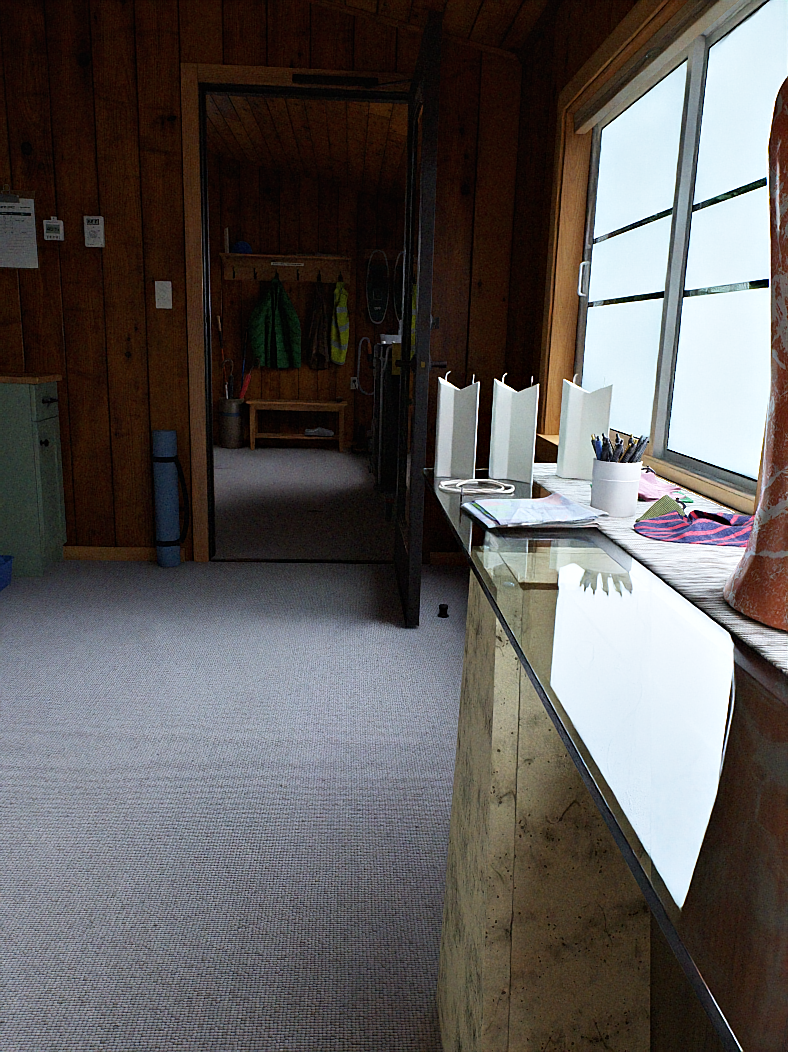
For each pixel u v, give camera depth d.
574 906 0.960
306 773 2.017
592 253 2.781
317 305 7.570
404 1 3.188
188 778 1.979
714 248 1.930
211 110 5.728
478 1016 0.974
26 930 1.464
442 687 2.541
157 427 3.721
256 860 1.678
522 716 0.966
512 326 3.591
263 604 3.274
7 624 2.970
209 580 3.571
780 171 0.791
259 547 4.151
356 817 1.839
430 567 3.879
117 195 3.490
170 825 1.788
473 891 1.042
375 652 2.808
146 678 2.542
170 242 3.544
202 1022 1.279
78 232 3.516
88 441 3.720
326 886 1.605
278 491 5.658
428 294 2.760
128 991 1.335
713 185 1.941
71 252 3.533
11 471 3.431
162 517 3.669
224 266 7.538
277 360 7.589
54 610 3.132
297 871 1.647
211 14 3.352
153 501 3.799
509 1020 0.950
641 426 2.290
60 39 3.345
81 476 3.755
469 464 1.673
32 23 3.327
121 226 3.519
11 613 3.085
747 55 1.784
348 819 1.830
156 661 2.676
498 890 0.956
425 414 2.852
